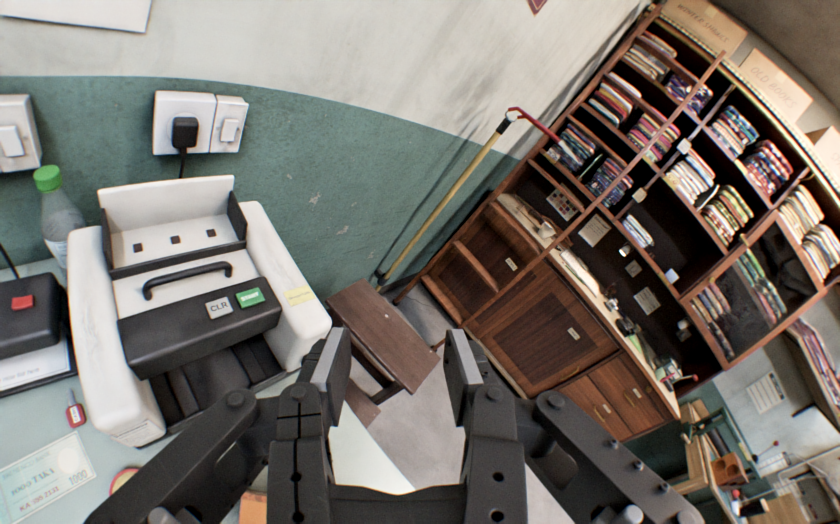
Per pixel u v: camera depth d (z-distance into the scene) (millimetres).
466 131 838
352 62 409
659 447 1351
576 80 1038
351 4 316
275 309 292
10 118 91
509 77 728
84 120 176
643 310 1383
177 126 250
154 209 252
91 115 180
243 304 267
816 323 629
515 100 865
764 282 758
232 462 61
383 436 1069
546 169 1606
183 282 251
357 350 1085
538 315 1432
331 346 98
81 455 136
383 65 453
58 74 120
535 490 1186
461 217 1526
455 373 95
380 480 333
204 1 191
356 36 370
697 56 745
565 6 566
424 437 1158
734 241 839
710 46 656
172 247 266
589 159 1431
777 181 625
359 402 892
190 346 213
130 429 144
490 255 1524
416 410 1244
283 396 70
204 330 227
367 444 365
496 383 87
